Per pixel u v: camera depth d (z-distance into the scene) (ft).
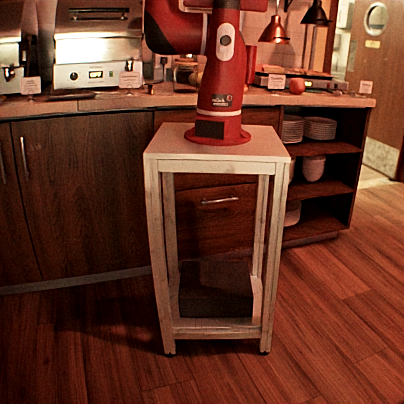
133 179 4.432
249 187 5.399
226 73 3.166
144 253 4.916
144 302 4.733
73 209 4.134
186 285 4.045
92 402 3.051
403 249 6.967
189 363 3.867
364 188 9.907
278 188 3.270
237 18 3.065
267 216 5.786
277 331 4.590
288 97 5.013
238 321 4.041
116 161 4.223
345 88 6.323
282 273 5.860
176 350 4.021
